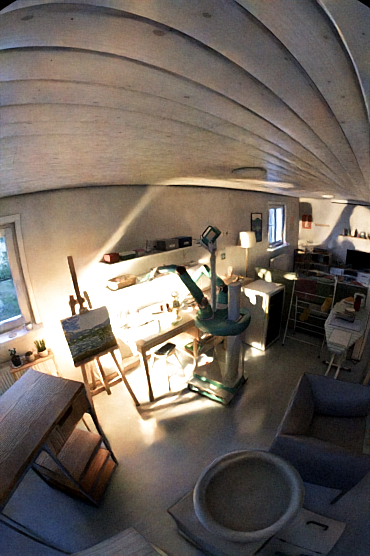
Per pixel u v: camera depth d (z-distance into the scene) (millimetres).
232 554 499
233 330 1952
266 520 432
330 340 1678
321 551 432
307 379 1534
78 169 1253
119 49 260
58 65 257
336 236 5541
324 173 1626
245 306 3163
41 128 533
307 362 2726
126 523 1021
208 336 3181
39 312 1968
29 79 267
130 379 2688
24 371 1792
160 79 399
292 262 6310
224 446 1733
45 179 1320
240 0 133
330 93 383
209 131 818
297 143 904
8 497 475
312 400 1398
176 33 232
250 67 341
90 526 937
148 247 2616
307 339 3240
